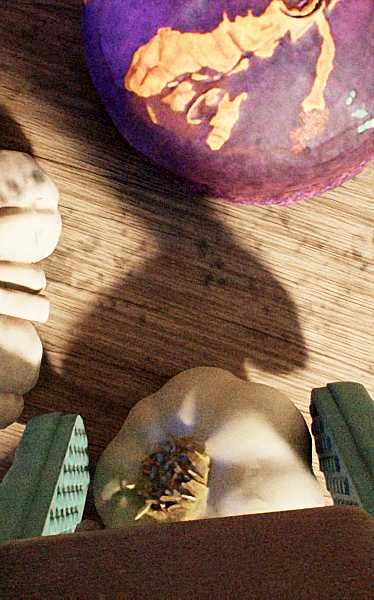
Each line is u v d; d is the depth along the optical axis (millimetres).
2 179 174
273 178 175
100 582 58
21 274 181
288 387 198
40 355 183
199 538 62
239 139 169
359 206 200
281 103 166
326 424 159
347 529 61
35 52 198
